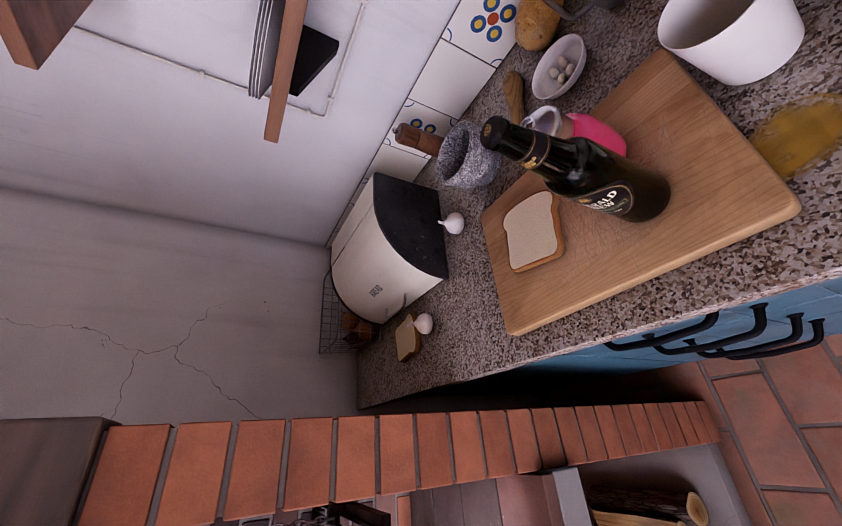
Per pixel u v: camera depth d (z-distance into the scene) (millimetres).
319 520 834
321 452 475
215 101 765
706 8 325
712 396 1014
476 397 1384
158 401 902
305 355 1137
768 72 316
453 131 677
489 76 748
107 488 364
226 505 403
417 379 810
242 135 853
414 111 815
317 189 1054
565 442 692
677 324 549
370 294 898
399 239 741
